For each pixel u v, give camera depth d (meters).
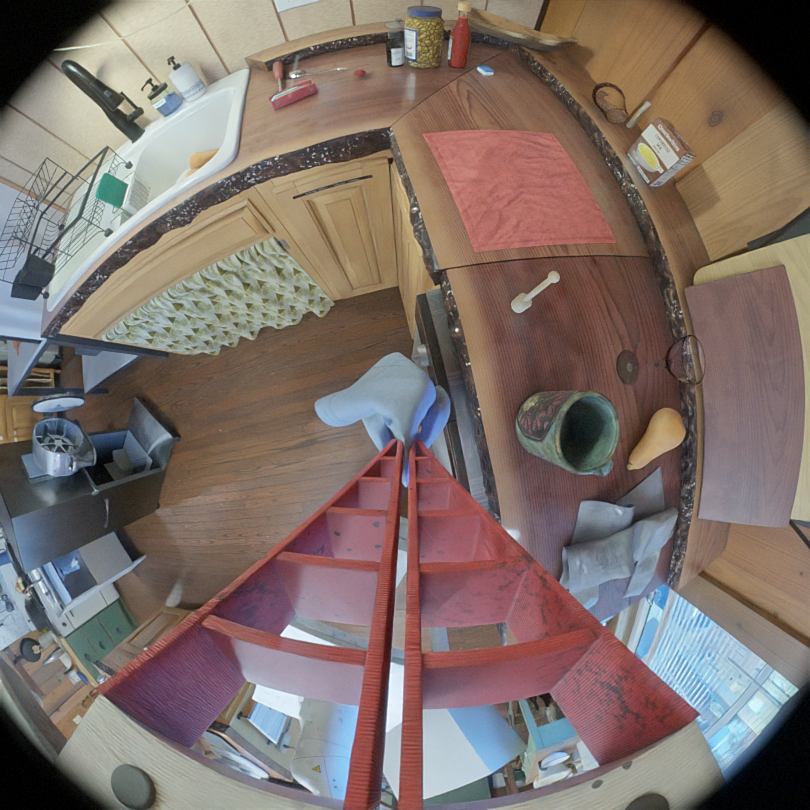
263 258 0.668
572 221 0.328
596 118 0.272
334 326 1.275
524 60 0.293
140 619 1.438
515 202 0.329
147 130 0.319
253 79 0.320
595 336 0.337
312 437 1.300
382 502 0.064
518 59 0.300
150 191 0.396
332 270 0.842
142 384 1.319
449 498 0.063
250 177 0.365
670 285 0.295
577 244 0.330
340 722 0.310
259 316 1.011
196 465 1.327
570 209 0.326
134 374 1.318
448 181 0.331
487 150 0.325
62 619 0.648
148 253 0.428
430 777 0.670
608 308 0.334
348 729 0.302
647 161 0.241
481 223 0.333
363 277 0.958
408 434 0.087
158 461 1.262
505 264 0.336
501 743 0.717
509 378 0.343
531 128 0.319
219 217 0.433
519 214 0.330
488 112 0.320
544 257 0.335
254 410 1.303
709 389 0.273
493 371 0.343
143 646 0.790
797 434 0.119
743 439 0.219
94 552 0.970
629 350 0.335
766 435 0.176
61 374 1.350
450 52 0.269
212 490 1.330
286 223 0.556
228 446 1.315
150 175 0.416
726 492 0.247
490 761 0.594
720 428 0.260
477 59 0.306
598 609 0.355
